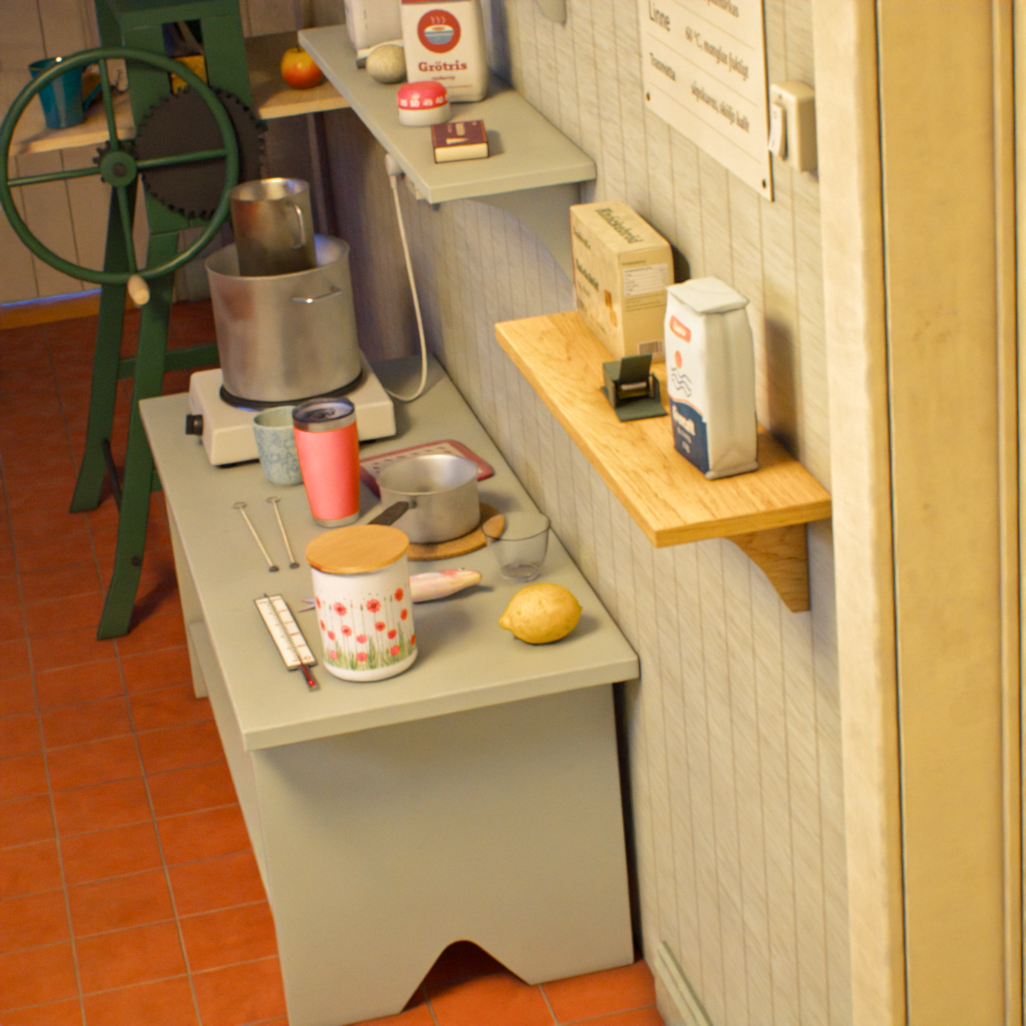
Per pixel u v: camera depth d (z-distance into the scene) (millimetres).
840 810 2405
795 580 2375
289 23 6040
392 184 3994
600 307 2668
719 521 2241
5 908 3671
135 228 6173
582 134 2955
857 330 2059
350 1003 3311
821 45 2025
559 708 3225
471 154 2968
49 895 3694
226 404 3885
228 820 3852
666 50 2531
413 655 3142
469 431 3884
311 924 3254
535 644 3179
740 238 2407
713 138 2424
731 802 2806
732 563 2633
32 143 4173
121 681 4330
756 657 2604
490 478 3700
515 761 3237
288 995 3284
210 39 4151
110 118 4105
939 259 2032
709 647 2785
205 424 3864
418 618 3280
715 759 2843
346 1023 3320
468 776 3229
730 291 2292
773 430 2409
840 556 2204
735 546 2610
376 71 3340
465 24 3183
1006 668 2175
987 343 2069
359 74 3433
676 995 3182
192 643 4204
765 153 2273
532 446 3561
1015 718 2195
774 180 2273
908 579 2133
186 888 3679
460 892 3289
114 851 3796
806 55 2129
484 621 3254
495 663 3139
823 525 2306
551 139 3025
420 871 3263
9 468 5318
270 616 3289
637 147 2721
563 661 3128
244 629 3296
